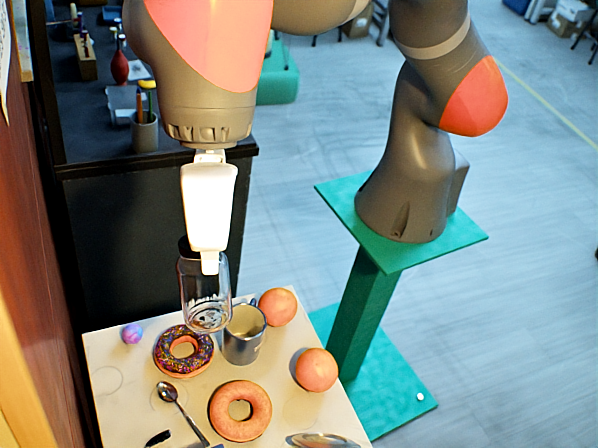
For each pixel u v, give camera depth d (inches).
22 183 24.86
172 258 62.57
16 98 31.48
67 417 24.68
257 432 35.26
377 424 72.57
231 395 36.67
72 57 61.84
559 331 89.66
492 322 88.78
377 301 63.31
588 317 92.88
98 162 49.57
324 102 128.28
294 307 41.12
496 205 110.72
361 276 61.64
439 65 38.72
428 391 77.31
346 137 119.57
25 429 13.86
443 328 86.30
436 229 52.79
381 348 81.15
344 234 97.81
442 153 48.87
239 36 20.83
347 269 91.90
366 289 61.43
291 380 39.41
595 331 90.86
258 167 107.42
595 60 172.81
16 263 16.19
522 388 80.70
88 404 63.42
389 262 50.21
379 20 151.30
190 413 36.54
